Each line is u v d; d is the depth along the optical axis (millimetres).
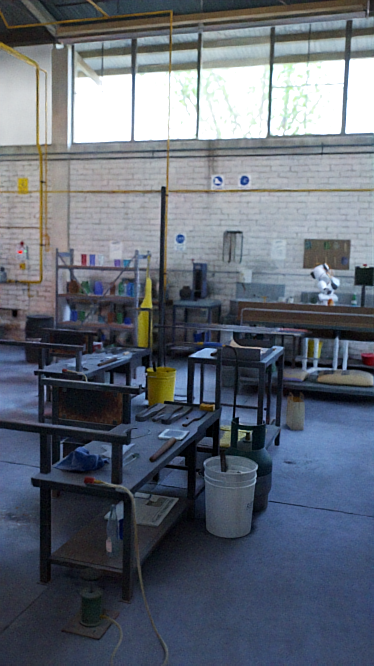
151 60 10451
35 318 8338
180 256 9485
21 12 9389
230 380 7272
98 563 2791
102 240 9872
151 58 10400
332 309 6447
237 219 9154
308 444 5099
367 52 9507
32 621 2558
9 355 9004
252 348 4636
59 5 8609
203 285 9080
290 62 9863
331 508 3803
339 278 8780
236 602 2741
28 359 8429
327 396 6900
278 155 8790
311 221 8820
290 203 8884
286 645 2446
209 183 9227
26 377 7476
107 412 3675
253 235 9099
